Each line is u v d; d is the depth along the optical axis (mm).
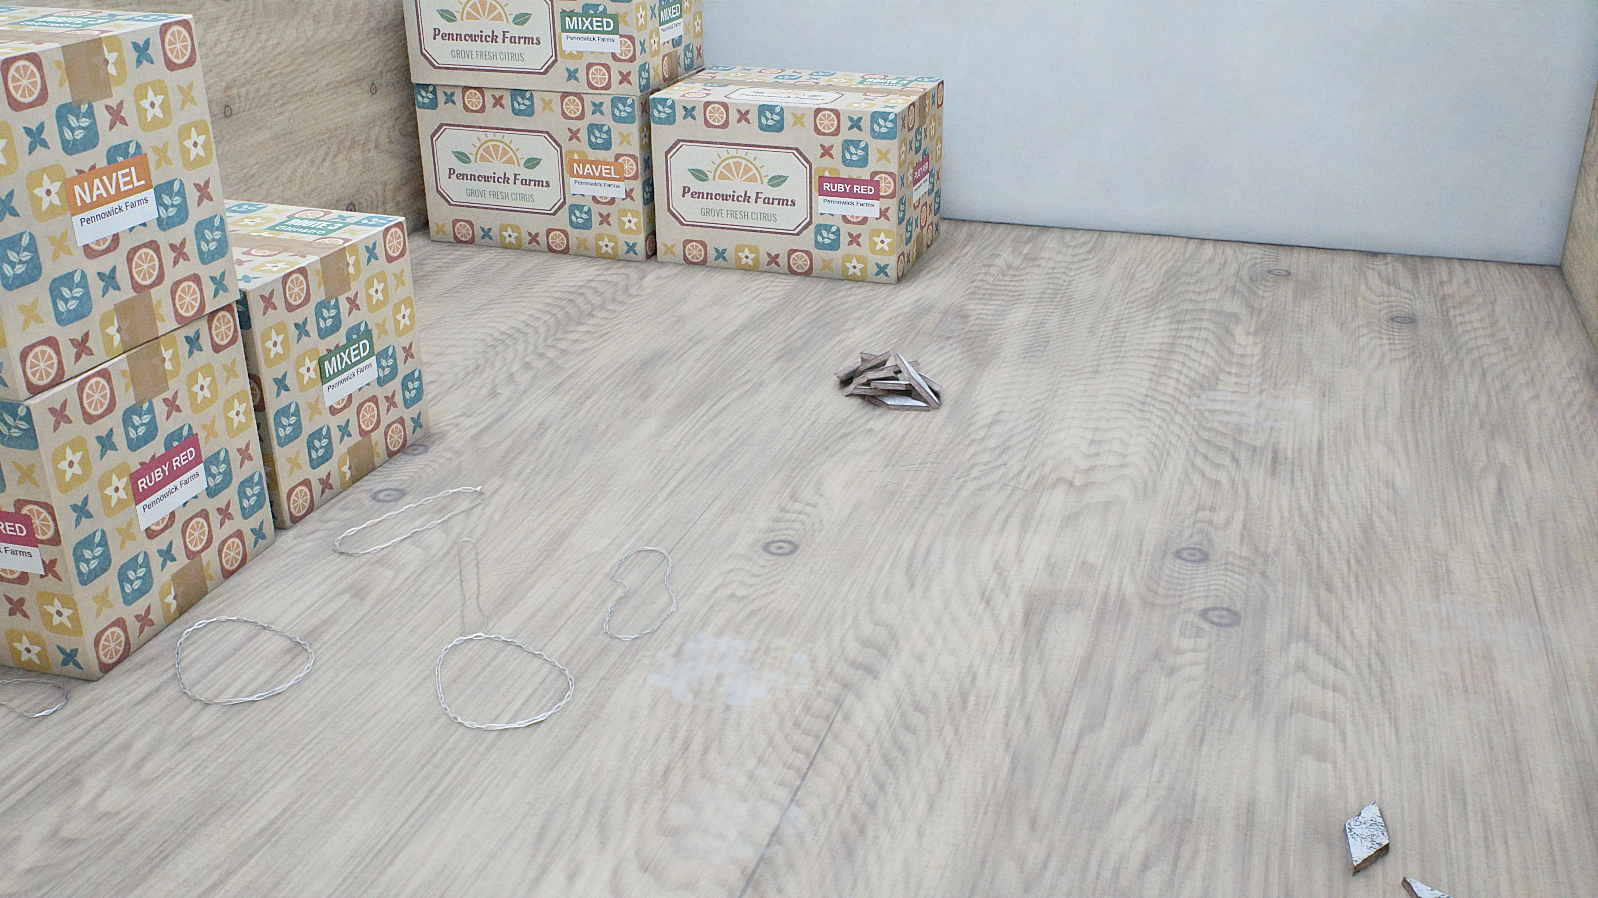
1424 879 1183
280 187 2464
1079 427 1991
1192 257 2666
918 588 1607
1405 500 1787
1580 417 2007
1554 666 1459
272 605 1585
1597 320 2241
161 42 1440
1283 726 1372
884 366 2069
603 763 1330
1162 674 1452
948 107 2814
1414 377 2142
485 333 2340
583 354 2253
